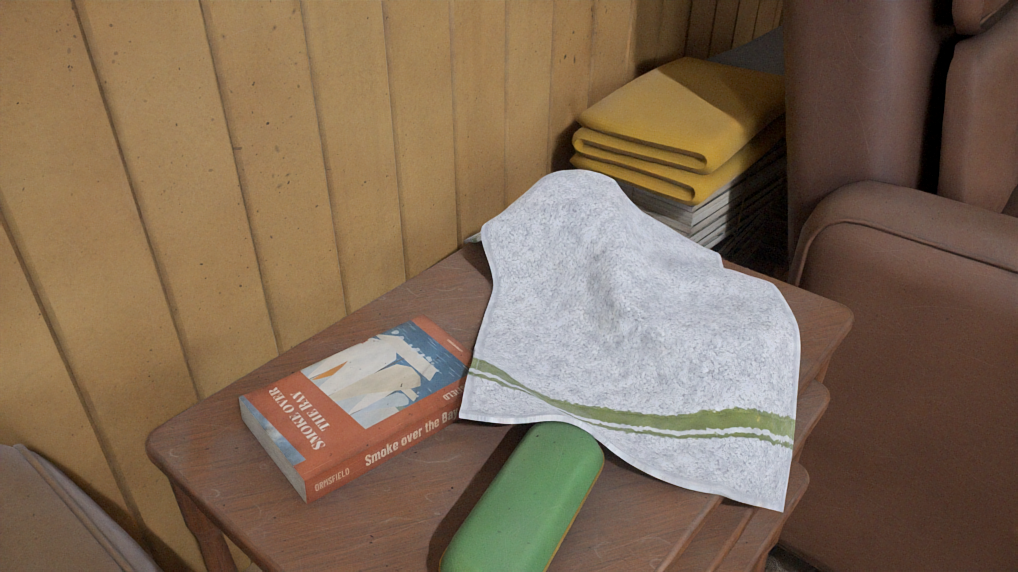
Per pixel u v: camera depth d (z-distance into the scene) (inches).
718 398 23.13
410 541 19.84
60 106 21.90
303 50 27.61
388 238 35.10
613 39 43.67
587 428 21.18
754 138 40.49
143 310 26.54
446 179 36.75
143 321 26.71
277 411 22.52
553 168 43.92
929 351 29.69
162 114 24.37
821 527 37.37
